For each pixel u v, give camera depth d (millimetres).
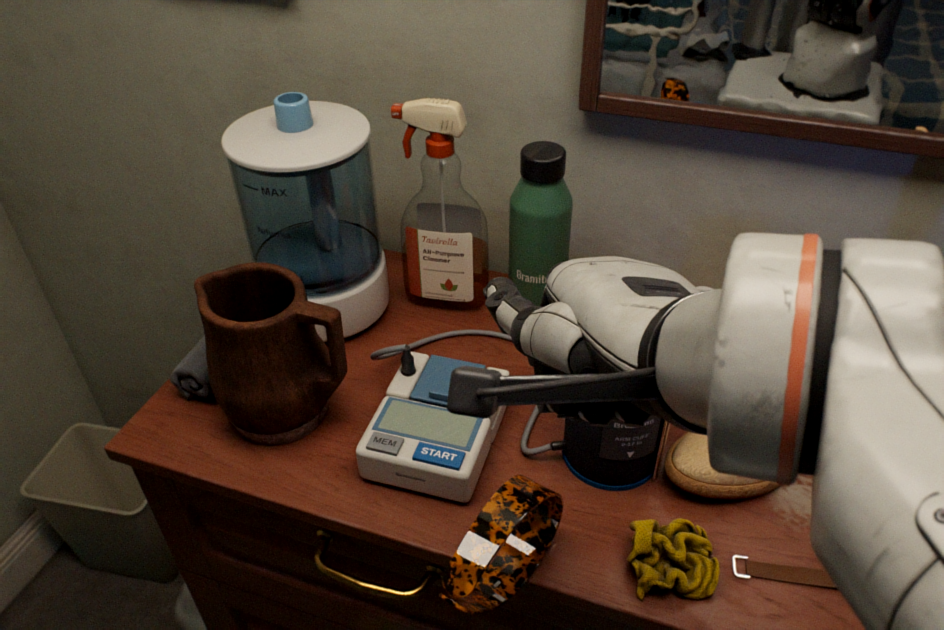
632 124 923
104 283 1499
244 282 833
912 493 189
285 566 919
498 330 1007
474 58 942
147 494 928
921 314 222
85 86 1197
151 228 1350
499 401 306
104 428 1662
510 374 943
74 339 1665
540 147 882
